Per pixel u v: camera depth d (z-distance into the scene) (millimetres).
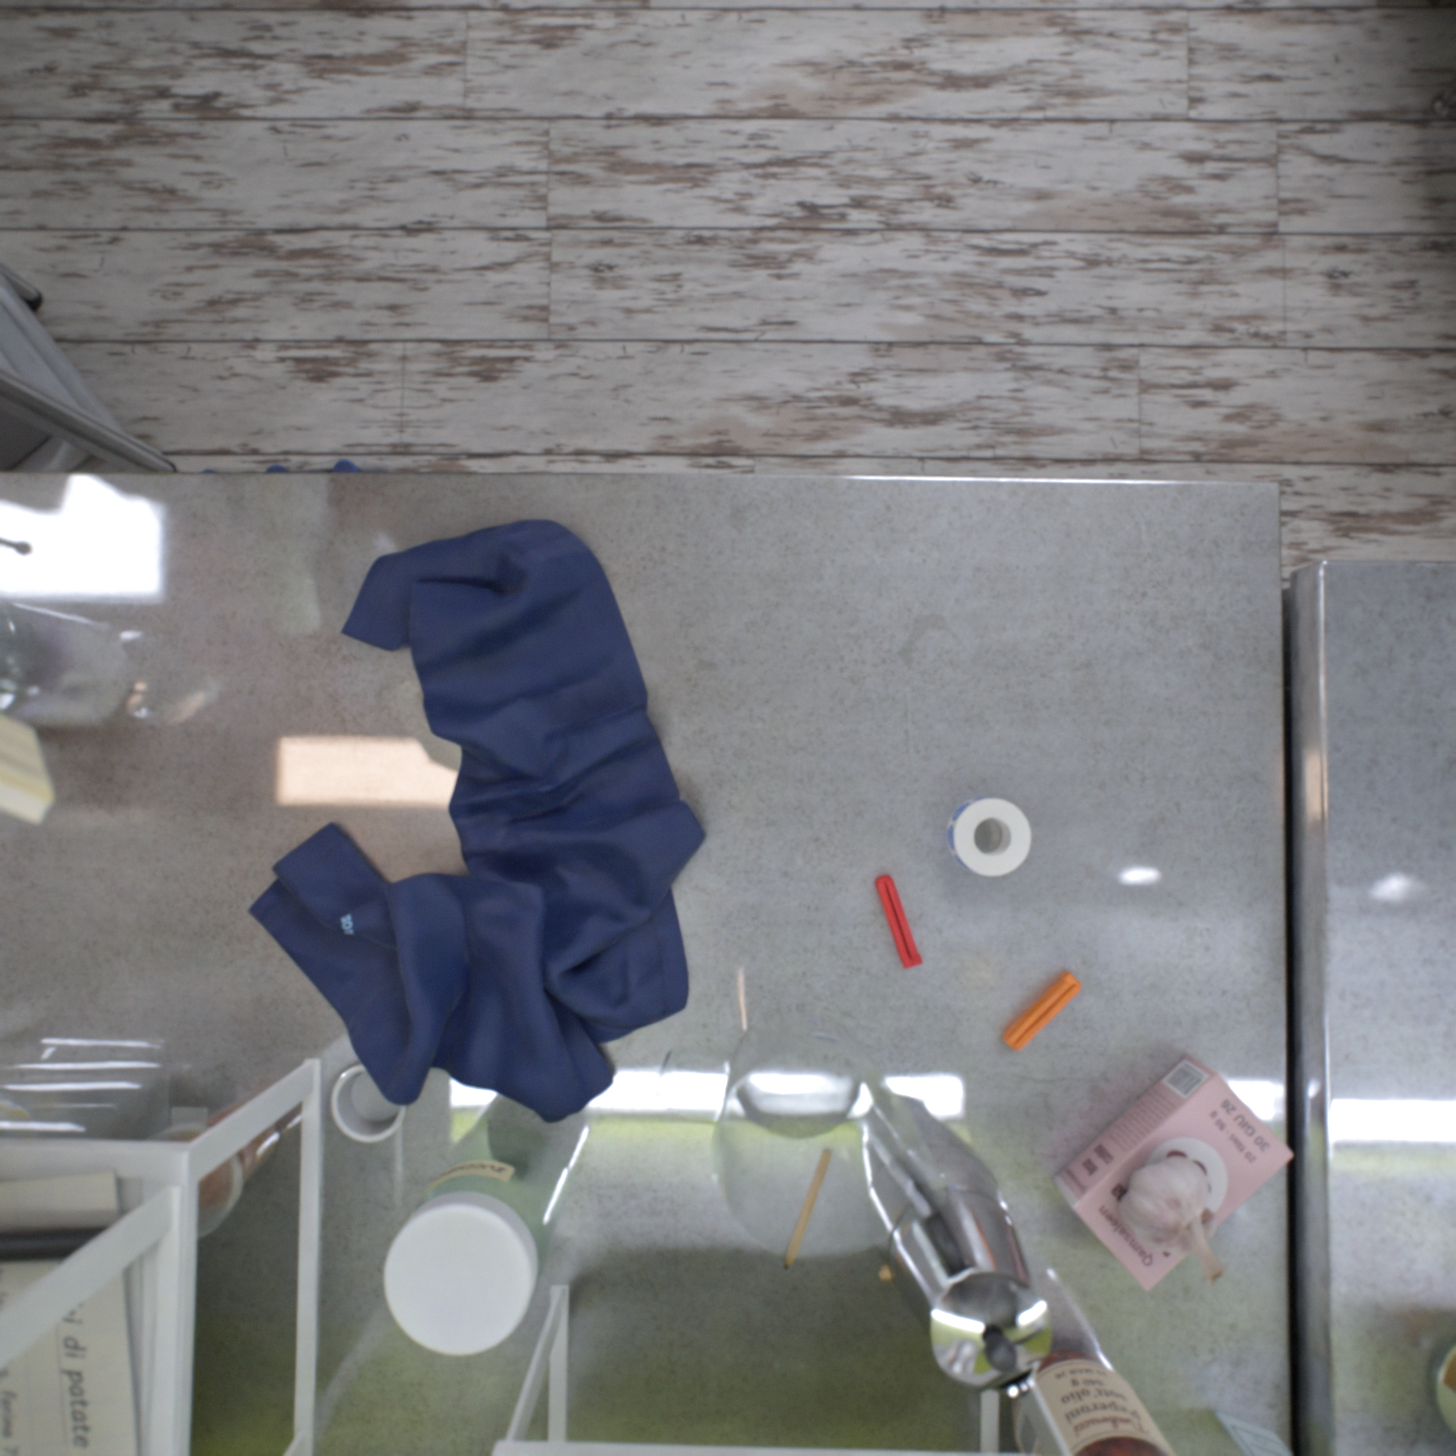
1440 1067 602
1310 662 627
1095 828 644
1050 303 1491
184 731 656
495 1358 635
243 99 1526
